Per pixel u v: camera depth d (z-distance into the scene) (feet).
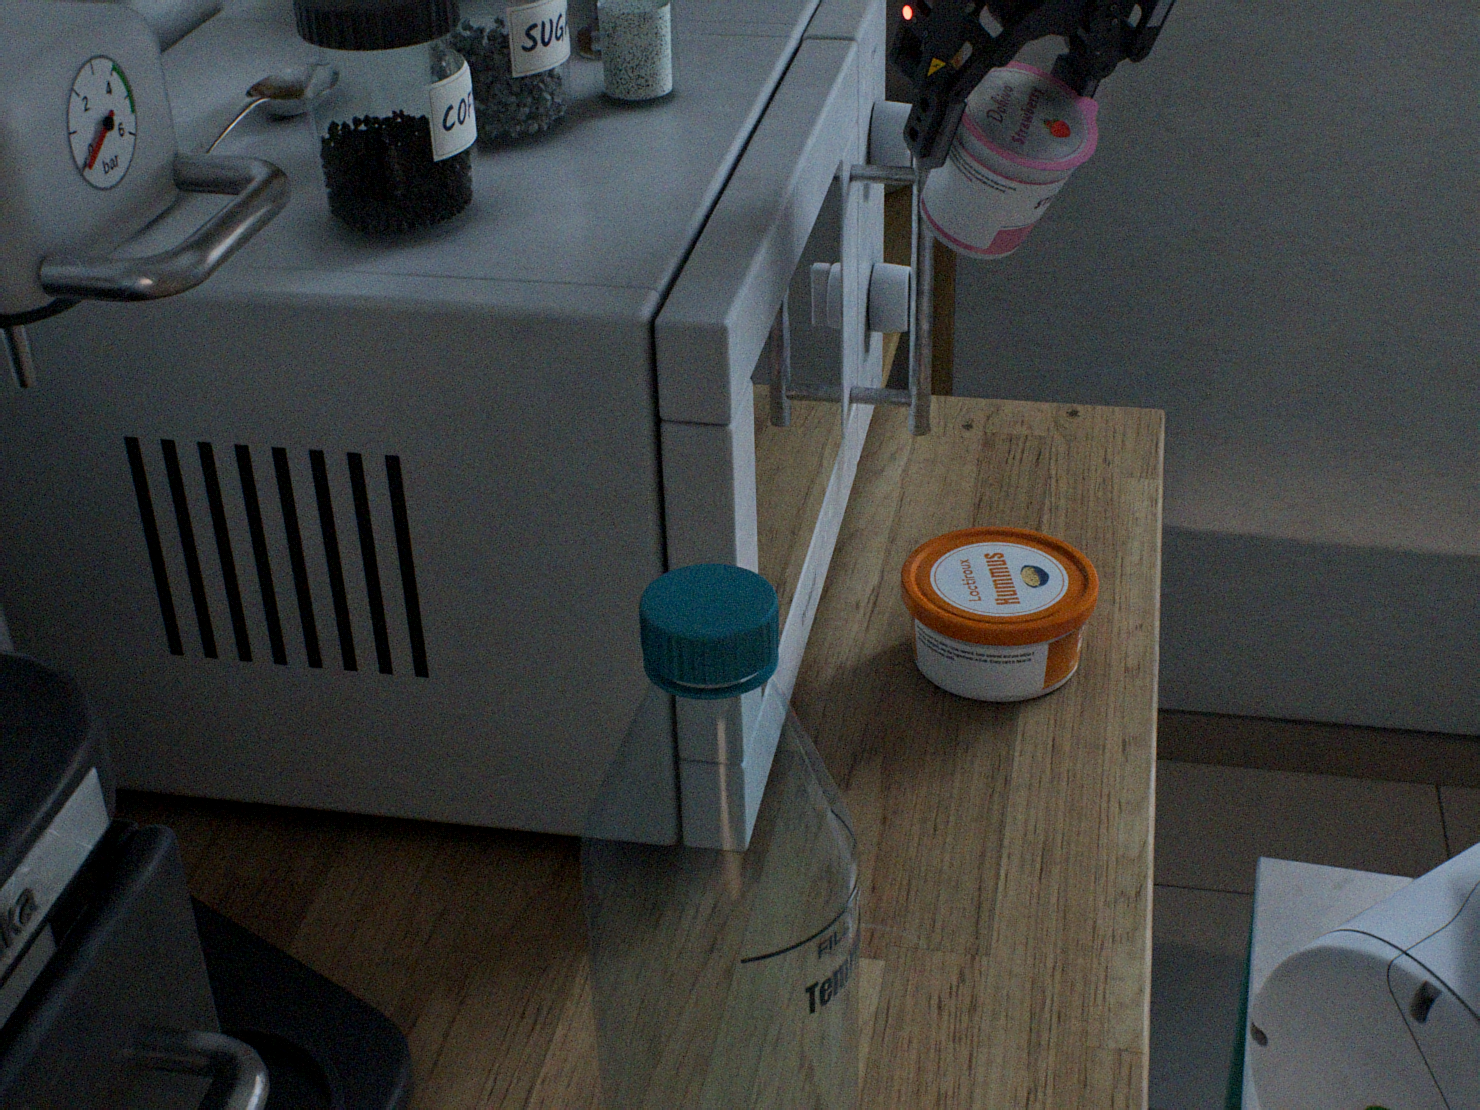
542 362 2.492
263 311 2.529
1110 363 7.054
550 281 2.527
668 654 1.802
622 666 2.719
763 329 2.659
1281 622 7.476
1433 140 6.433
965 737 3.152
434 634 2.751
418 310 2.488
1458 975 2.438
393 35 2.486
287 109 3.034
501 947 2.772
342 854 2.951
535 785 2.860
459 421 2.561
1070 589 3.227
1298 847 7.393
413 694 2.814
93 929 1.454
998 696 3.217
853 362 3.615
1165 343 6.975
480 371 2.516
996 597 3.213
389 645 2.776
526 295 2.490
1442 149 6.443
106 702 2.932
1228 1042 6.573
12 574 2.837
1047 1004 2.651
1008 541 3.358
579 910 2.833
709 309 2.456
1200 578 7.442
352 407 2.580
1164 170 6.652
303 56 3.340
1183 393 7.062
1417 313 6.747
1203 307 6.879
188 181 1.824
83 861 1.466
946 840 2.941
